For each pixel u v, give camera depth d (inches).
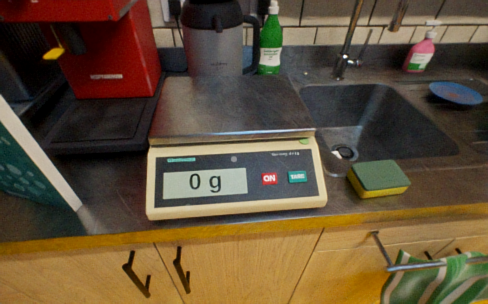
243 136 16.60
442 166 20.59
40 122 24.35
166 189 15.70
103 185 18.57
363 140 33.91
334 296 33.88
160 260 20.71
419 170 20.33
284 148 17.19
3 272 19.30
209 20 21.17
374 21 32.56
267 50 29.92
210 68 24.06
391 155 31.48
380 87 32.19
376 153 31.95
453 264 19.06
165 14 29.06
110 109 23.49
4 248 15.55
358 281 30.36
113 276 21.93
